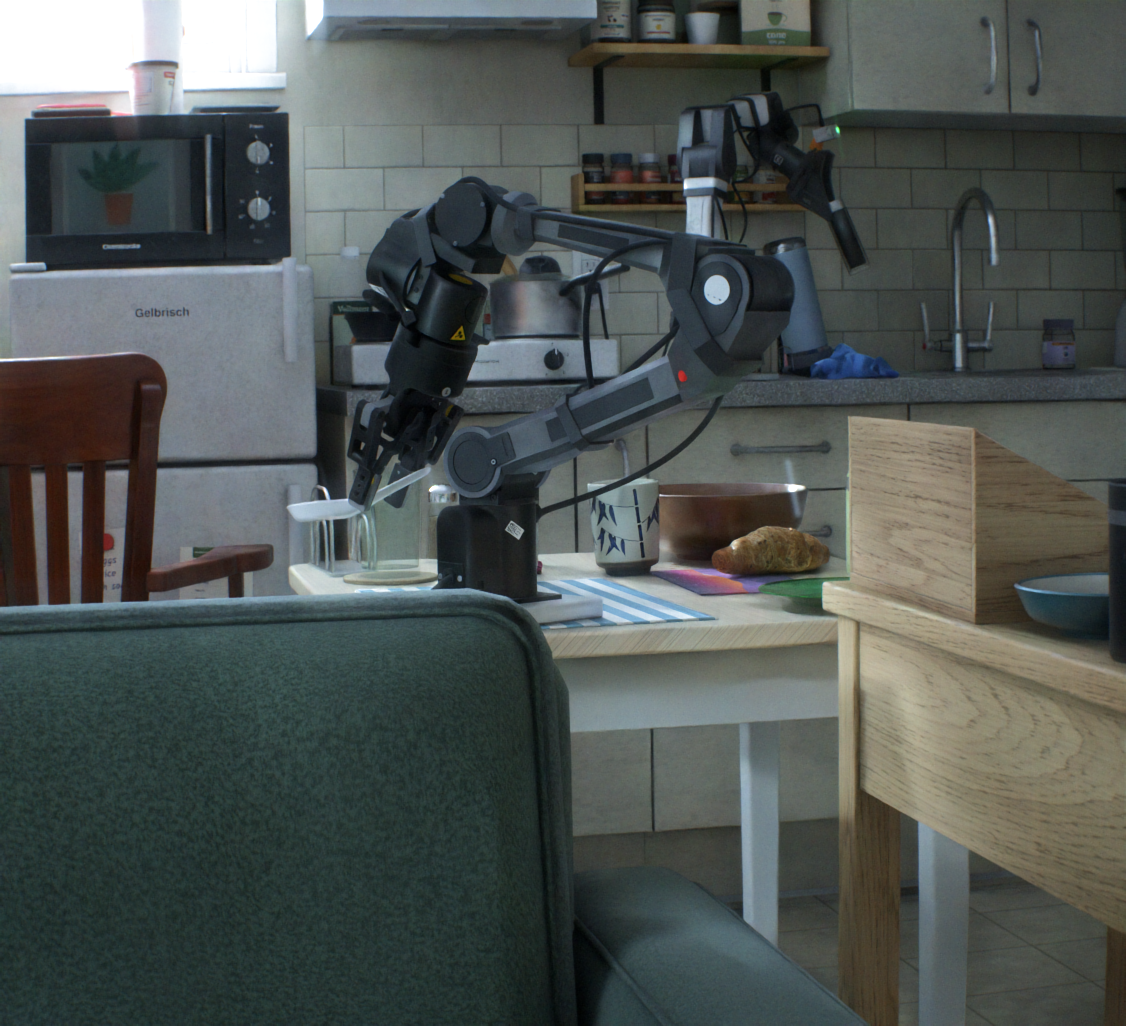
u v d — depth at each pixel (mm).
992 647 1388
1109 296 4575
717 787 3858
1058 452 3953
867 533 1651
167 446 3604
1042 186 4526
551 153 4303
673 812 3844
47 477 2937
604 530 2343
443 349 1981
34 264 3546
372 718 1398
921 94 4126
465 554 1946
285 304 3573
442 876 1406
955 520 1464
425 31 4080
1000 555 1434
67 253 3663
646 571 2360
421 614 1447
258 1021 1365
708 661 1990
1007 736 1393
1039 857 1347
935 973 2048
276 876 1382
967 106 4147
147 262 3726
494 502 1957
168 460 3609
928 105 4130
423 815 1406
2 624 1390
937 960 2047
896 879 1681
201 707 1379
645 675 1979
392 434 2018
